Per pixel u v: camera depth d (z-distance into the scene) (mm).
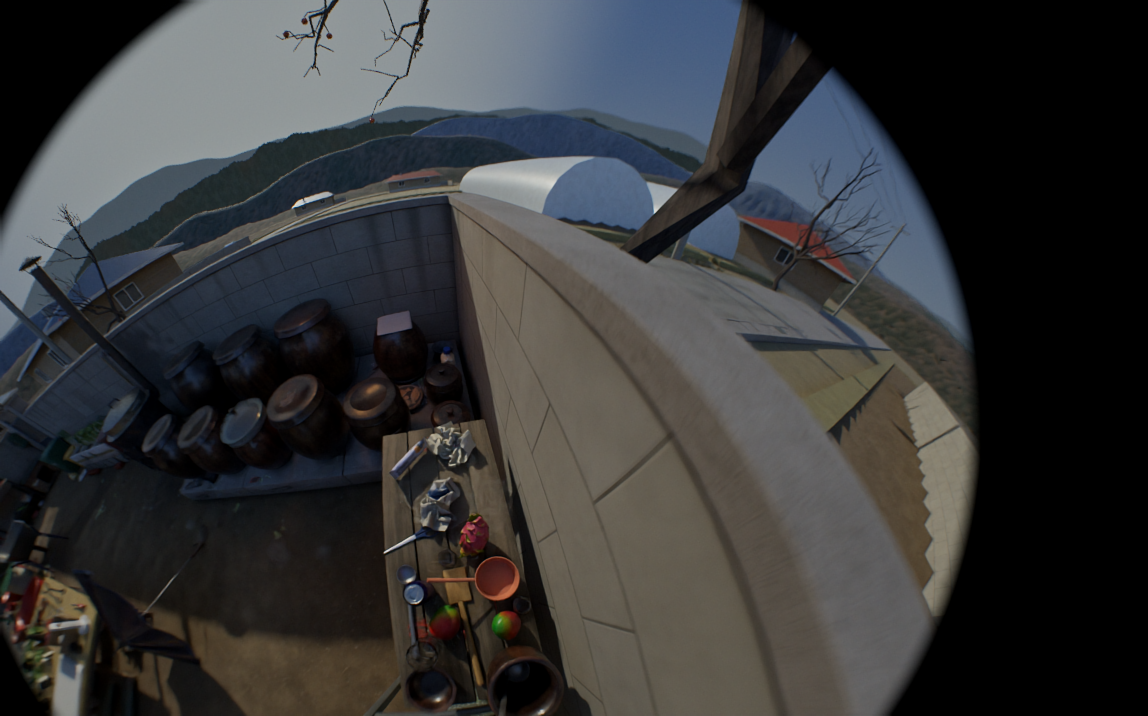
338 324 1318
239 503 1269
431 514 662
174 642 484
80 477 1216
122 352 991
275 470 1263
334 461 1301
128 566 827
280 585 997
